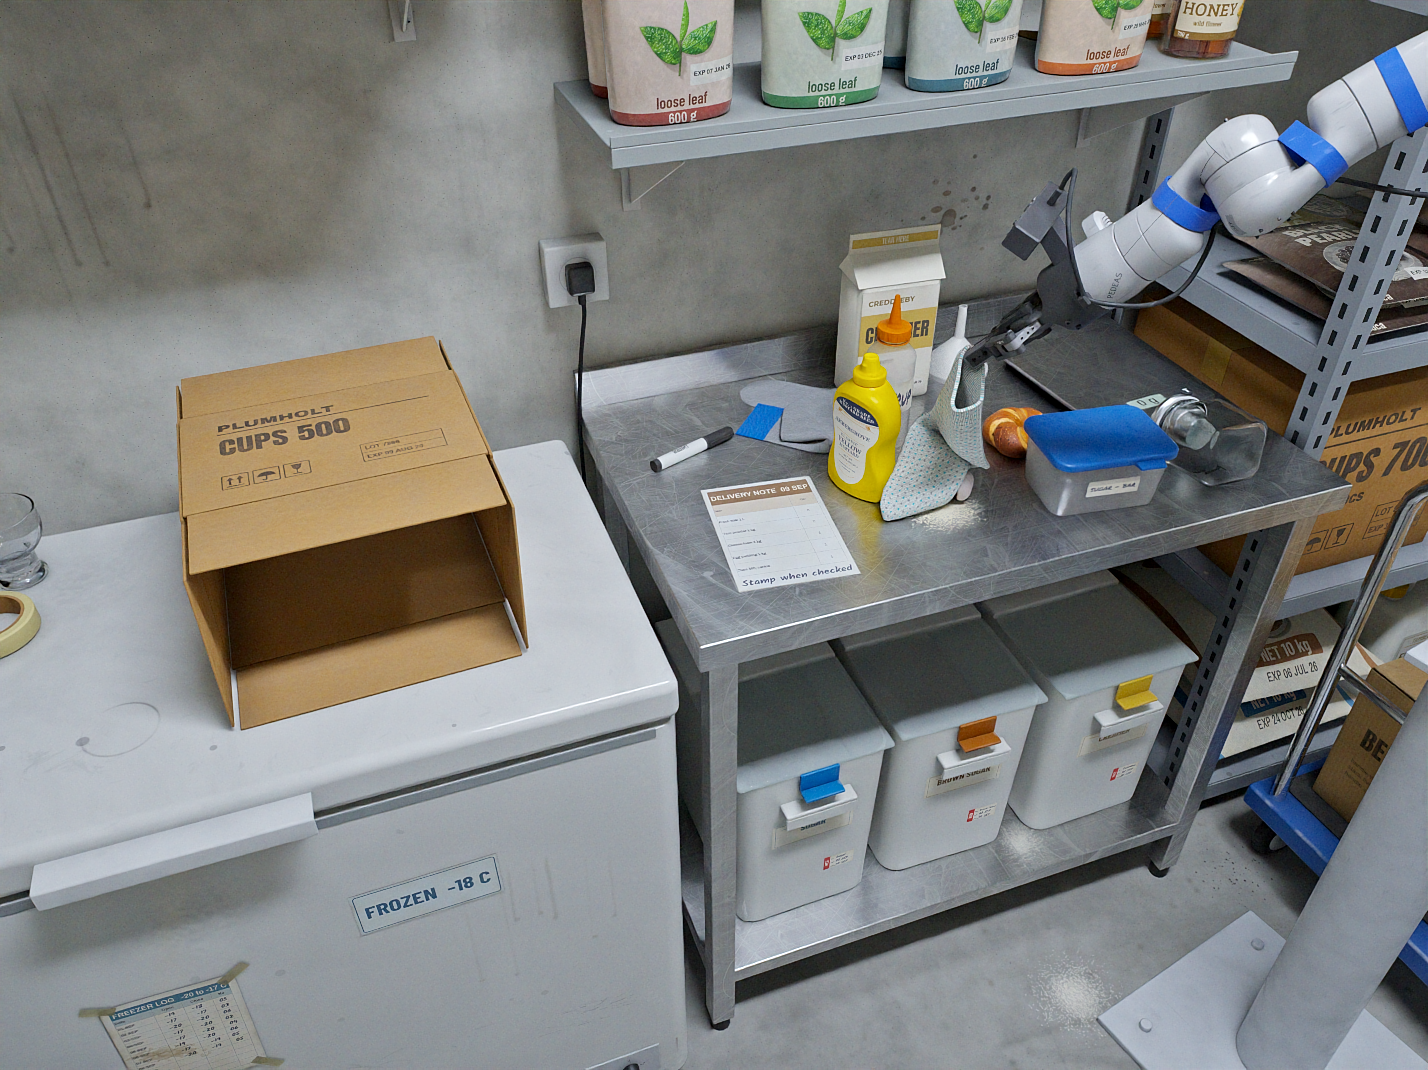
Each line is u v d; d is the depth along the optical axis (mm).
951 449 1390
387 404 1227
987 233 1707
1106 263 1093
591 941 1391
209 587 1149
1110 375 1635
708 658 1223
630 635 1226
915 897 1756
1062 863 1812
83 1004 1146
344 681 1168
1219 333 1722
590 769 1205
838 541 1356
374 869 1179
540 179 1422
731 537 1363
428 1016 1364
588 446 1592
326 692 1155
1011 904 1929
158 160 1263
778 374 1690
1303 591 1758
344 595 1278
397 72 1293
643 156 1169
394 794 1134
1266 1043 1634
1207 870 1984
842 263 1536
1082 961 1844
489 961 1342
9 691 1164
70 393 1378
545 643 1216
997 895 1944
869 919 1725
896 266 1512
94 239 1287
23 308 1305
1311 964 1508
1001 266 1752
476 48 1307
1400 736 1303
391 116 1319
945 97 1250
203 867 1093
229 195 1308
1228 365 1691
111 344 1361
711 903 1537
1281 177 981
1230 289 1618
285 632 1228
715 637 1222
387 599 1272
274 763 1083
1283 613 1761
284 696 1151
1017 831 1856
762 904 1695
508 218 1437
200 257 1337
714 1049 1728
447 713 1134
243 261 1356
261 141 1287
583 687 1162
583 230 1481
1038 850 1826
